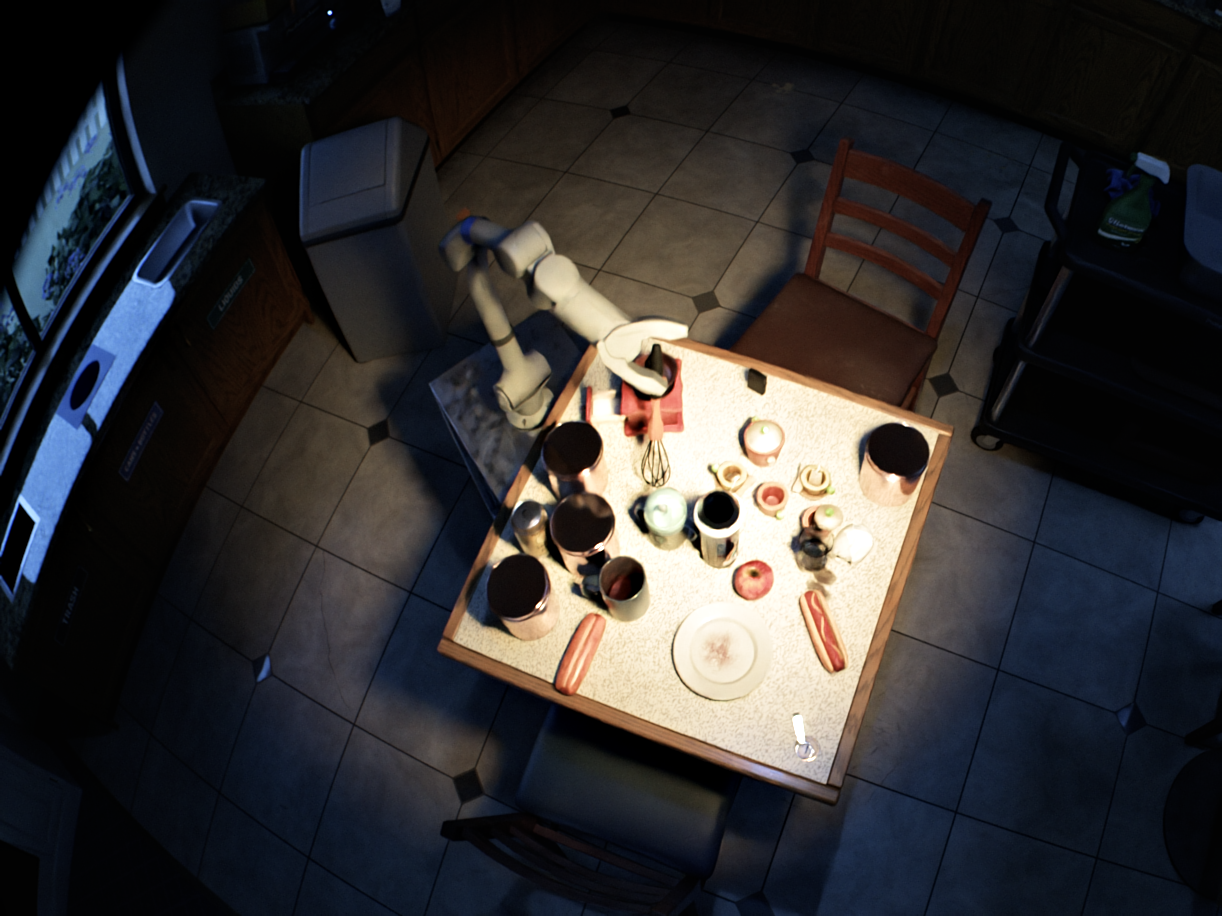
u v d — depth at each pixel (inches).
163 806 64.74
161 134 50.00
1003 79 115.37
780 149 113.68
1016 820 88.16
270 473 81.38
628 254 101.94
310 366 87.02
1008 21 105.01
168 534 69.45
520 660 54.20
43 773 50.02
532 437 62.13
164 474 65.80
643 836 62.06
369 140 63.28
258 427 82.66
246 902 65.21
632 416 59.61
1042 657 94.89
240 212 61.30
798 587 60.26
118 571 60.28
